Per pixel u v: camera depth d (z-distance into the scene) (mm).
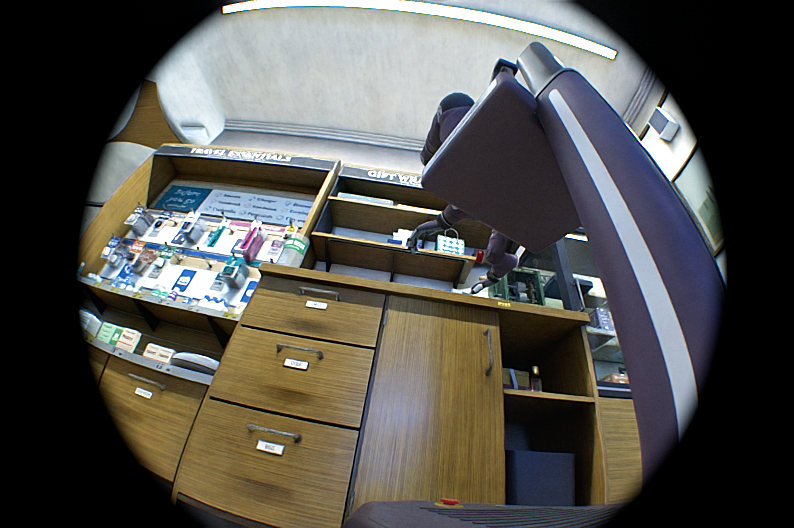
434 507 386
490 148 617
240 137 2615
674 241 236
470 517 318
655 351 218
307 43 2058
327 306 1009
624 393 1000
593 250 327
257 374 851
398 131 2613
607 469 771
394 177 1935
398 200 2169
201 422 749
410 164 2532
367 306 1024
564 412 1054
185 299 1324
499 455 774
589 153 373
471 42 1933
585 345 1024
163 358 1127
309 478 704
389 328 981
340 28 1952
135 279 1576
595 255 322
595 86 2008
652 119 1731
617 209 304
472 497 707
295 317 975
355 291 1056
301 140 2635
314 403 819
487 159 640
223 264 1701
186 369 909
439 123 806
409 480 723
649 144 1899
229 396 803
